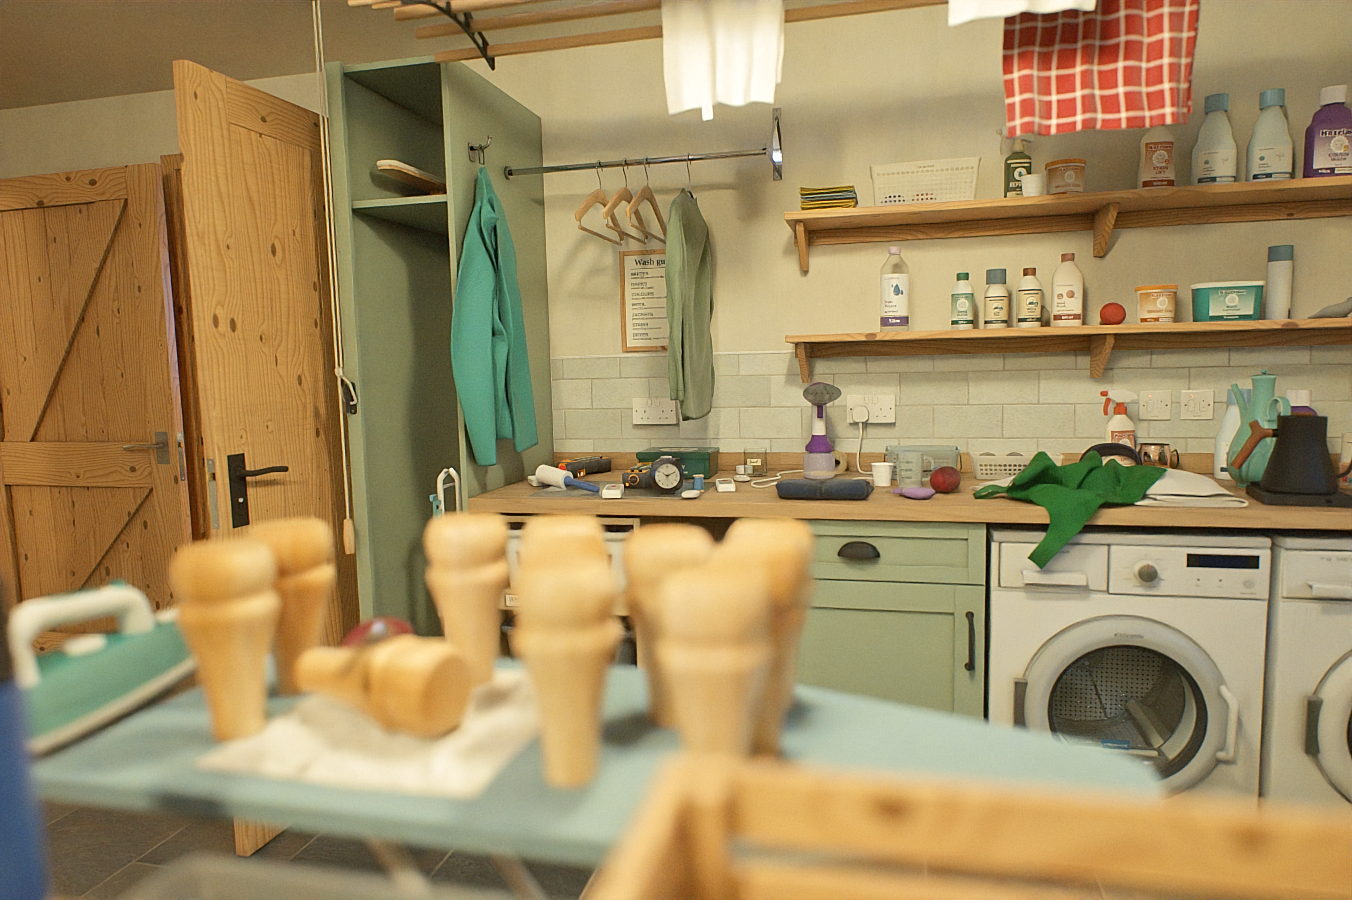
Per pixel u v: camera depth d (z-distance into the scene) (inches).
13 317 130.36
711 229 108.84
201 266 82.68
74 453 128.91
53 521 132.57
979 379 103.16
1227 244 95.44
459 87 90.79
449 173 89.33
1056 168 92.87
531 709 37.19
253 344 89.19
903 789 17.92
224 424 85.47
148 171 119.76
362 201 92.72
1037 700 80.97
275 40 107.67
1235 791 79.37
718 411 111.13
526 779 30.96
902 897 18.17
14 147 133.03
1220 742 77.64
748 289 108.54
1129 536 79.09
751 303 108.63
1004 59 71.19
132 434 126.54
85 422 128.74
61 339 127.36
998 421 103.14
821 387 97.36
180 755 33.58
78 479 129.24
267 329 91.10
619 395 114.08
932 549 82.68
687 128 108.20
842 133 103.85
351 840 92.18
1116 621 79.30
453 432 116.39
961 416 104.08
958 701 83.33
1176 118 67.65
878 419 105.14
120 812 99.26
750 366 109.53
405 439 104.71
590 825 27.77
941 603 82.72
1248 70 93.21
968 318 96.68
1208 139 89.67
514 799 29.55
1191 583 78.16
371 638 36.31
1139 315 93.40
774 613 30.72
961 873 83.73
